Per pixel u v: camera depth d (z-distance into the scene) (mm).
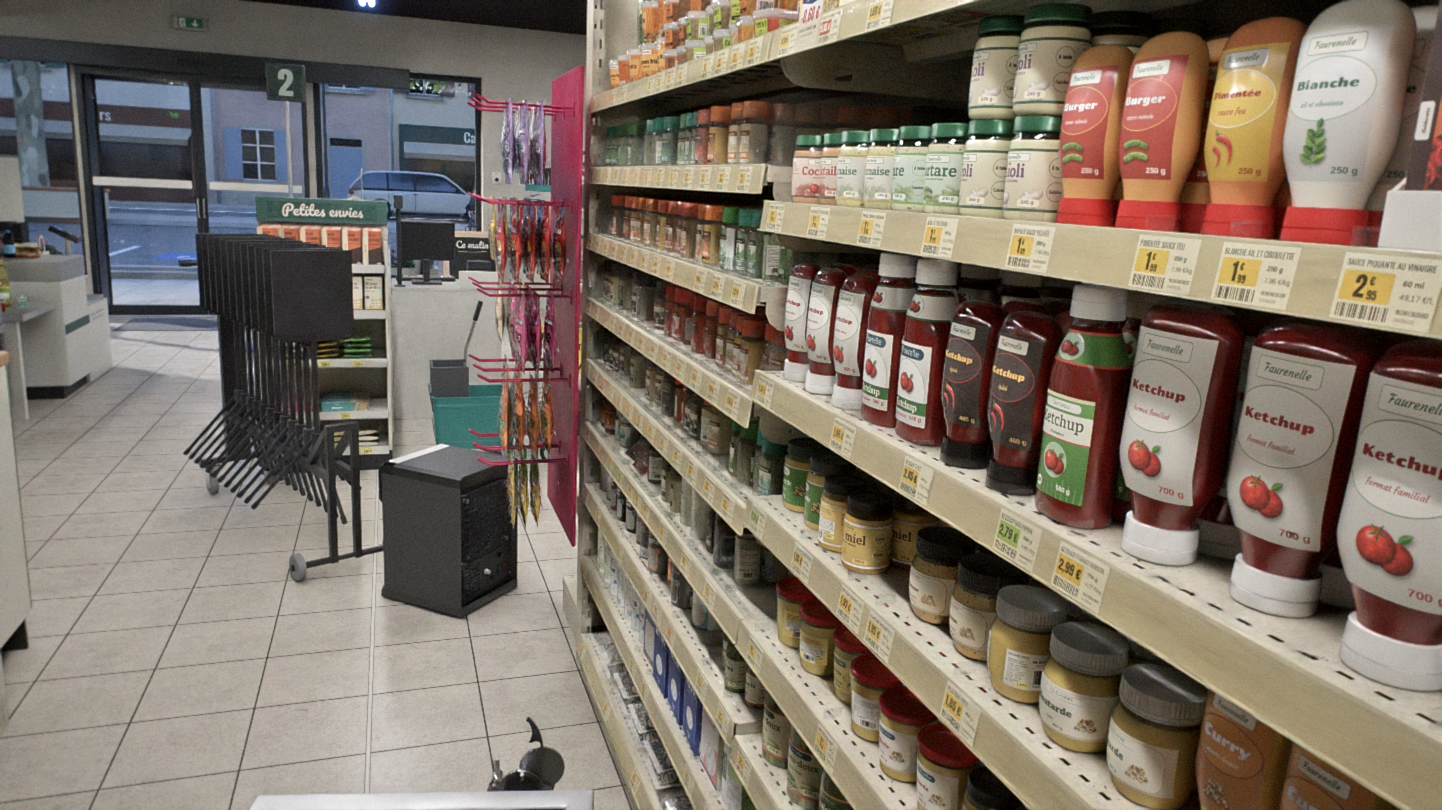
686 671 1832
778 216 1355
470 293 5840
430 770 2426
